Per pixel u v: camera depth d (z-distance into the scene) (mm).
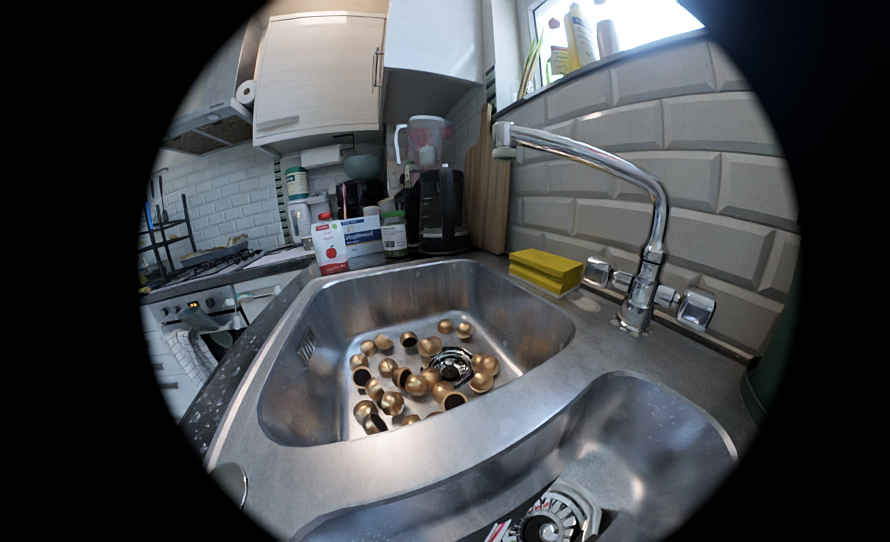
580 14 163
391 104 578
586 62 209
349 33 456
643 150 182
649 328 170
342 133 743
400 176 864
